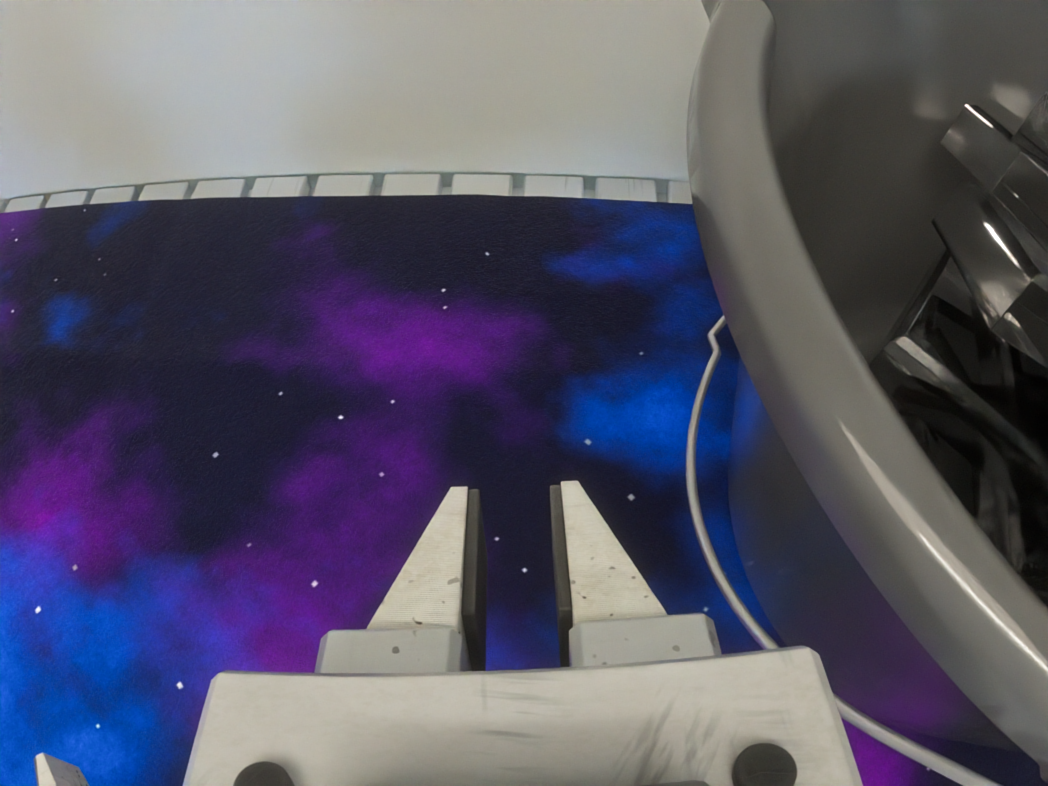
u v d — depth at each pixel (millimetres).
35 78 396
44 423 397
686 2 360
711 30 179
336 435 392
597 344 416
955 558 109
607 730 68
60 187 494
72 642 334
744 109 158
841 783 60
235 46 391
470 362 410
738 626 341
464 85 420
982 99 292
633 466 382
